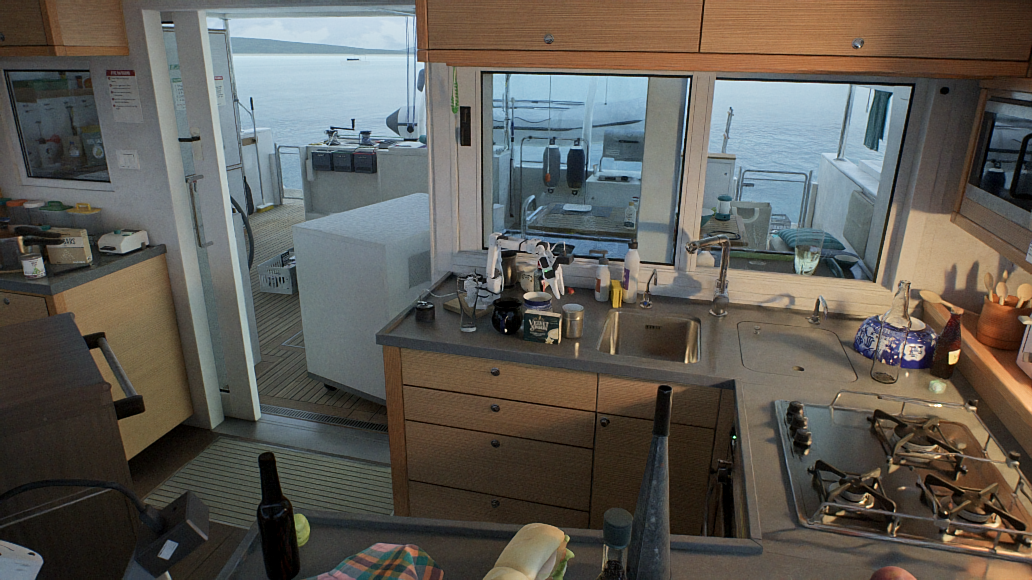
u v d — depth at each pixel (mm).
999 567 1082
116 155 2737
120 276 2618
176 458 2897
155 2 2455
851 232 4520
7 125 2863
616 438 1863
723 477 1604
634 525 1032
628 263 2202
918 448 1387
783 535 1158
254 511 2571
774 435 1469
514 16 1806
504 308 1936
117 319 2624
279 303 4717
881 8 1577
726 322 2096
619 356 1850
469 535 1152
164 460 2881
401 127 7867
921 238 2032
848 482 1236
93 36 2392
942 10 1545
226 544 2393
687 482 1851
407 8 5796
